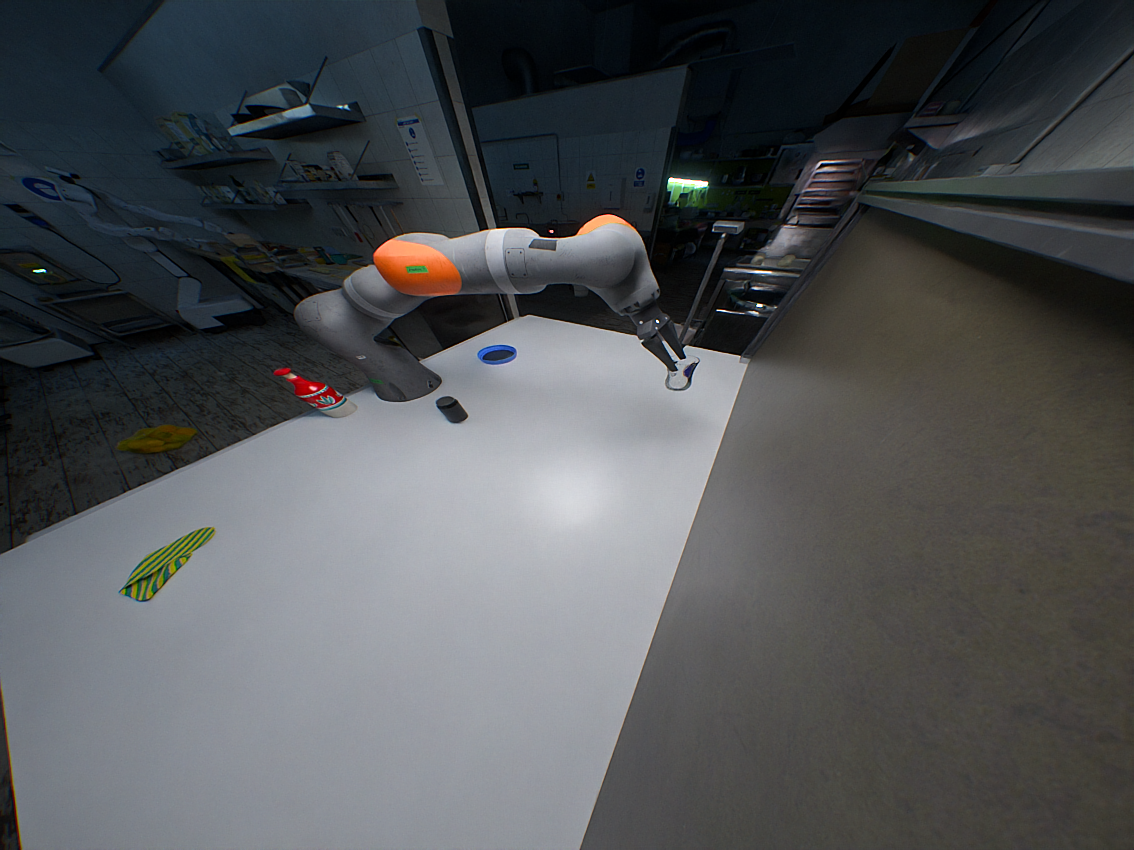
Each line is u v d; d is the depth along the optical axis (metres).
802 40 4.197
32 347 2.270
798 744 0.149
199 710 0.381
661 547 0.547
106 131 2.373
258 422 1.818
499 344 1.283
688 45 4.477
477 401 0.935
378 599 0.482
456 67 1.119
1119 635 0.082
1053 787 0.079
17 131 2.124
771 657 0.198
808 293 0.764
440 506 0.624
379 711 0.378
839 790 0.123
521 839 0.302
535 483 0.670
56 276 2.321
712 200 6.224
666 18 4.511
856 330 0.359
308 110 1.264
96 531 0.587
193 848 0.300
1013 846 0.080
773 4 4.087
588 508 0.616
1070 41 0.883
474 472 0.699
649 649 0.423
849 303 0.434
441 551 0.546
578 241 0.382
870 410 0.245
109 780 0.336
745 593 0.270
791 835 0.130
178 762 0.346
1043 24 1.186
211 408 1.944
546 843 0.300
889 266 0.372
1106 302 0.129
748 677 0.208
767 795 0.150
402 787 0.330
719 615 0.292
